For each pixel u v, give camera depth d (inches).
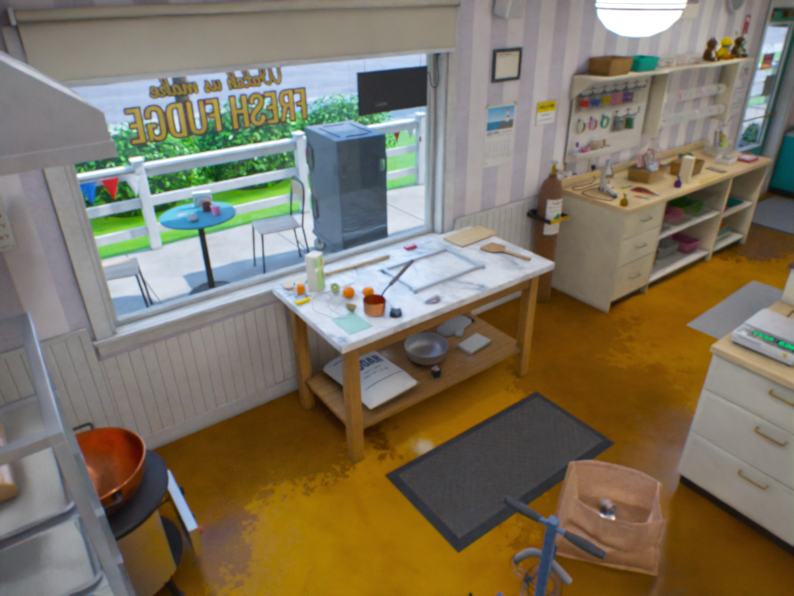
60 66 88.93
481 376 149.84
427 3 122.52
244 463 123.08
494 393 143.51
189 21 97.54
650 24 75.53
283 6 104.57
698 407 105.17
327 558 102.23
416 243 145.06
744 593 94.90
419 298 119.47
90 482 63.90
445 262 134.91
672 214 191.82
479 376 149.85
